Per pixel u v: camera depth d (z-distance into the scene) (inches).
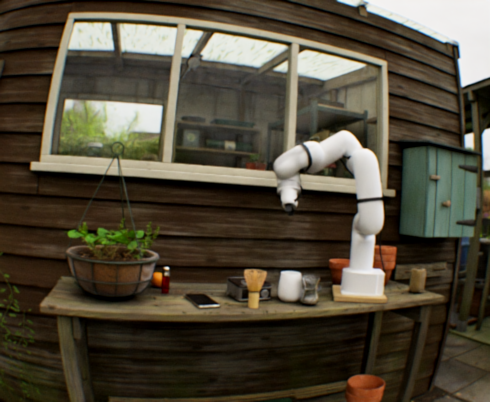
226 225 56.96
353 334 63.88
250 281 43.73
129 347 52.42
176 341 54.71
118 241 39.23
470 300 114.46
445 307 71.43
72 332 35.19
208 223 56.16
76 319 35.06
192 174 53.96
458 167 61.68
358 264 48.57
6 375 45.29
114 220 52.05
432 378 70.72
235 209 57.63
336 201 62.44
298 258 60.45
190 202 55.16
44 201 49.06
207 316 38.84
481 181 114.74
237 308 41.87
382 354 66.59
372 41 64.72
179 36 54.09
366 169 44.81
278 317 41.22
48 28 48.04
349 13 63.33
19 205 47.72
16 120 47.12
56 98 49.41
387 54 66.11
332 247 62.50
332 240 62.62
